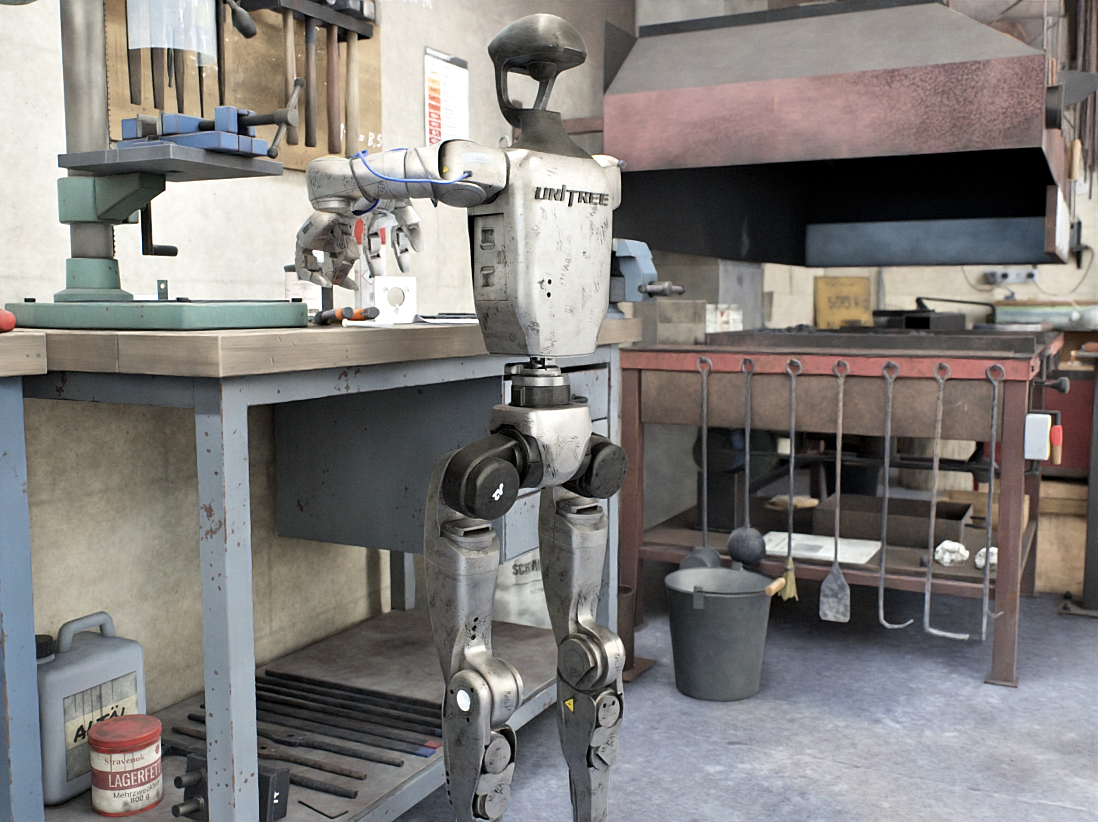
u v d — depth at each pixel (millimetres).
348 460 2081
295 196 2346
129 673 1709
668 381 2909
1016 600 2555
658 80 2875
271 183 2276
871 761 2153
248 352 1275
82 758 1636
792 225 4709
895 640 2921
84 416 1883
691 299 3945
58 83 1806
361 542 2085
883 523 2638
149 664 2039
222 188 2151
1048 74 2482
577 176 1518
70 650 1683
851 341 2831
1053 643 2894
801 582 3523
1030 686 2572
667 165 2842
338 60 2426
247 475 1340
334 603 2532
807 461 4767
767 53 2801
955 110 2510
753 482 4095
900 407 2639
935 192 4661
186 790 1577
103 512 1929
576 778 1735
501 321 1513
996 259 4576
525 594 2732
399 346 1549
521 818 1917
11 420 1284
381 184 1446
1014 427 2523
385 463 2042
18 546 1300
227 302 1435
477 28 2982
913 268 6532
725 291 3958
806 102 2664
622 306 3970
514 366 1572
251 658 1361
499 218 1485
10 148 1733
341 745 1802
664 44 3018
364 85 2515
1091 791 2021
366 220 1837
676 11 3872
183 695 2120
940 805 1965
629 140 2884
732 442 3080
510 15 3140
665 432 4039
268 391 1369
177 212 2050
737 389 2823
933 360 2585
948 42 2572
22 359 1272
